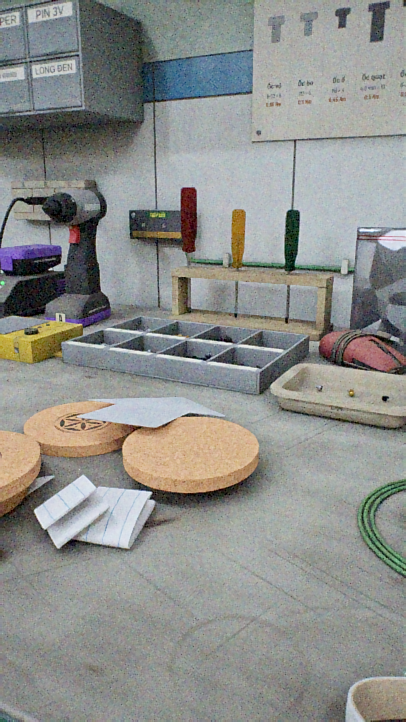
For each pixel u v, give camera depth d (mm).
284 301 919
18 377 640
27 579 304
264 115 853
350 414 506
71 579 304
